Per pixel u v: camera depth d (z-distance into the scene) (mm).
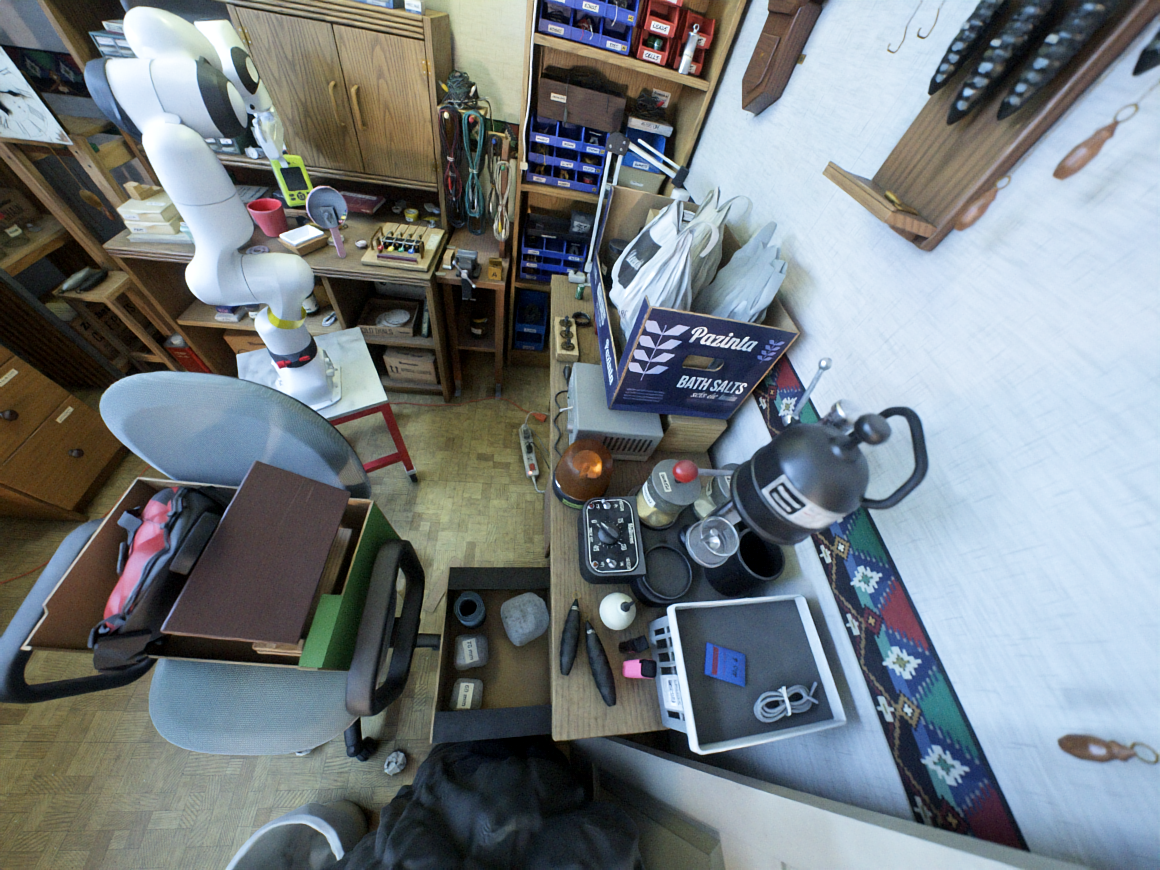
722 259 880
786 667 509
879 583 478
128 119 499
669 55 1023
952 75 368
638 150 921
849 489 300
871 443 281
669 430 823
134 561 350
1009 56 311
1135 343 263
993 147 346
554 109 1064
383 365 1677
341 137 1055
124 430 493
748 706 469
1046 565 311
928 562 418
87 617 491
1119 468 269
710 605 542
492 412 1741
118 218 1402
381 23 851
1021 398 339
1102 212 282
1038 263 327
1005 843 310
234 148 1091
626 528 678
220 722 591
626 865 361
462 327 1621
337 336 1143
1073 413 300
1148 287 257
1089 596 280
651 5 927
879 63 500
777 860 386
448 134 1178
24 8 882
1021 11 293
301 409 517
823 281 611
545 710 685
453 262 1140
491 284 1256
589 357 1047
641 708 573
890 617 457
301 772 888
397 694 656
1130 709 249
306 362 926
